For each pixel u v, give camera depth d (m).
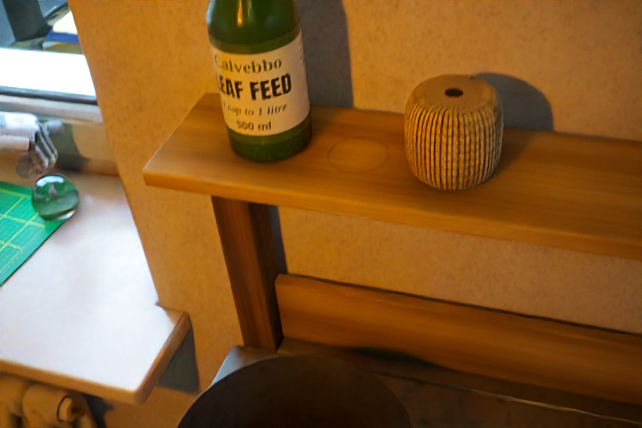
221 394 0.783
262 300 0.913
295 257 0.937
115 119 0.885
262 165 0.699
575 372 0.861
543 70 0.688
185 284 1.035
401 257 0.883
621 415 0.856
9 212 1.250
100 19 0.802
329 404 0.821
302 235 0.910
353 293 0.898
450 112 0.609
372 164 0.688
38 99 1.265
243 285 0.906
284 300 0.935
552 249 0.810
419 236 0.855
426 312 0.873
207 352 1.117
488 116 0.613
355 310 0.908
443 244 0.852
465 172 0.633
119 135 0.899
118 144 0.909
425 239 0.855
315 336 0.960
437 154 0.625
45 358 1.024
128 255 1.158
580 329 0.833
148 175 0.709
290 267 0.951
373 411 0.789
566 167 0.664
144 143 0.895
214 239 0.961
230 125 0.687
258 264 0.876
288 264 0.948
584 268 0.812
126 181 0.945
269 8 0.615
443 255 0.862
